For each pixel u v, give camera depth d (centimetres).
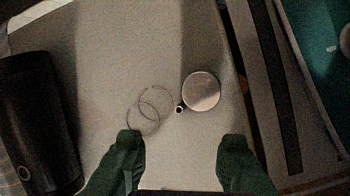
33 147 26.3
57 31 33.2
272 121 31.2
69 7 32.5
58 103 30.0
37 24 33.7
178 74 30.8
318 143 30.3
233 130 30.4
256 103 31.3
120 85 32.4
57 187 27.6
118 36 31.6
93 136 34.0
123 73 32.1
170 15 30.2
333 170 30.3
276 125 31.1
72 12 32.5
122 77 32.2
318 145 30.3
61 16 32.8
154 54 31.1
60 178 27.9
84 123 34.0
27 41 34.4
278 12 28.5
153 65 31.3
